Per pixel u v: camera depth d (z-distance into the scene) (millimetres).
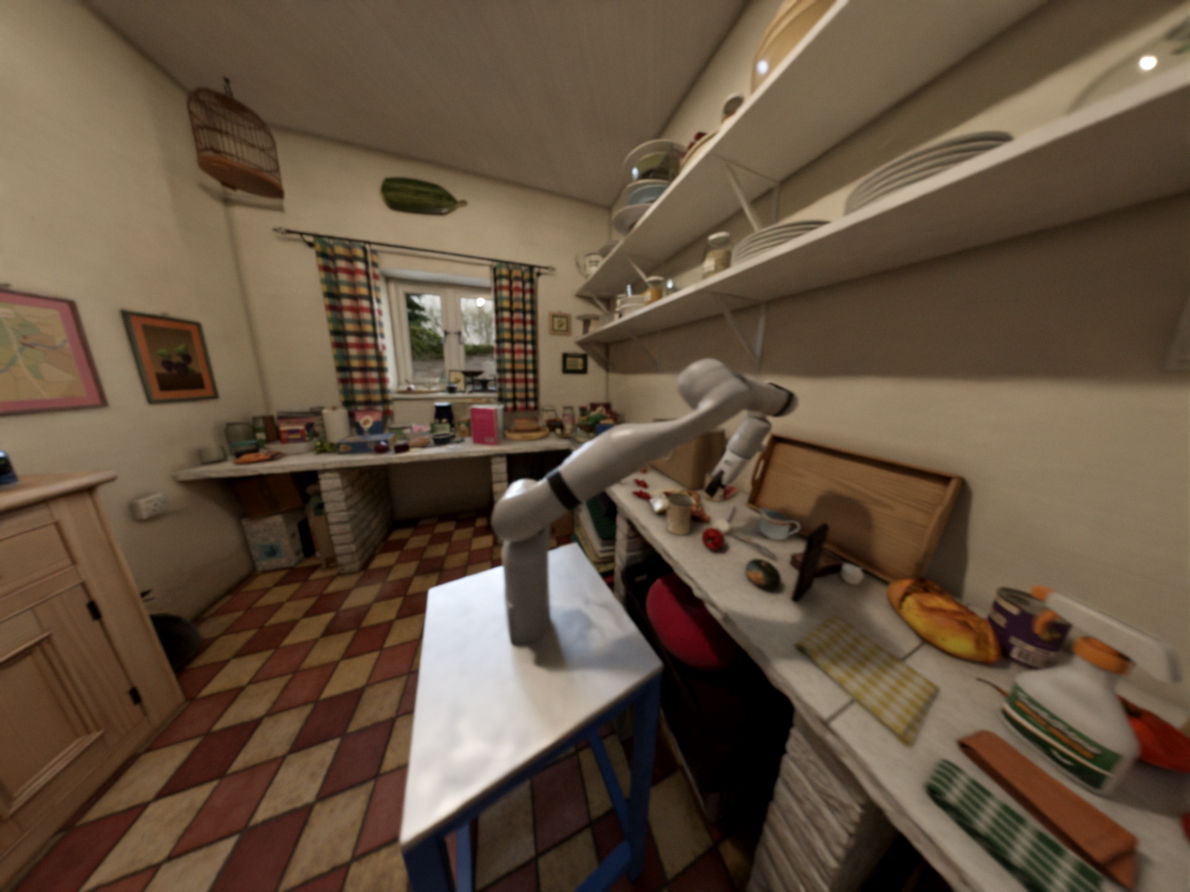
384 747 820
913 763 313
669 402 1611
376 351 1777
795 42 569
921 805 279
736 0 950
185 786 713
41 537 642
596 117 1437
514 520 434
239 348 1522
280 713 890
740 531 823
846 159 716
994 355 509
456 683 432
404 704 936
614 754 822
